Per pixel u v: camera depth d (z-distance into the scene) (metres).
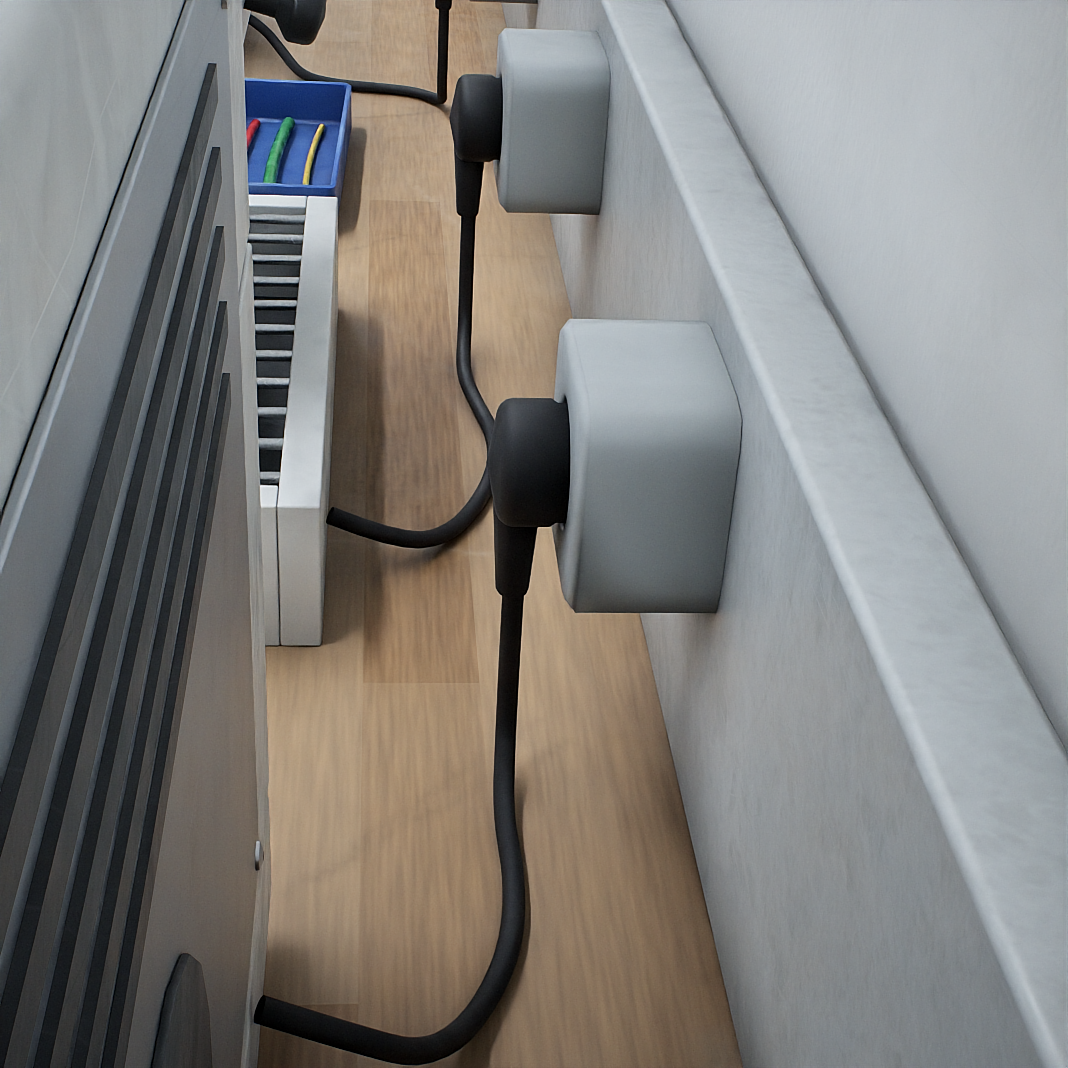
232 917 0.336
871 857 0.350
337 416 0.782
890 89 0.449
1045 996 0.270
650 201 0.636
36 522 0.136
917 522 0.393
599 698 0.611
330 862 0.532
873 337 0.461
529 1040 0.476
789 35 0.558
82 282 0.166
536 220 1.002
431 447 0.762
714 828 0.509
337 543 0.690
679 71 0.686
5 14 0.142
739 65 0.634
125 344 0.185
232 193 0.323
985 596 0.376
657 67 0.689
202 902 0.275
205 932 0.281
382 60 1.254
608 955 0.505
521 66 0.744
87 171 0.169
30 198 0.141
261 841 0.448
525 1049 0.473
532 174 0.764
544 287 0.920
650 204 0.636
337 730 0.588
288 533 0.602
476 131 0.768
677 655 0.572
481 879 0.529
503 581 0.530
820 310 0.492
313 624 0.623
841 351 0.470
